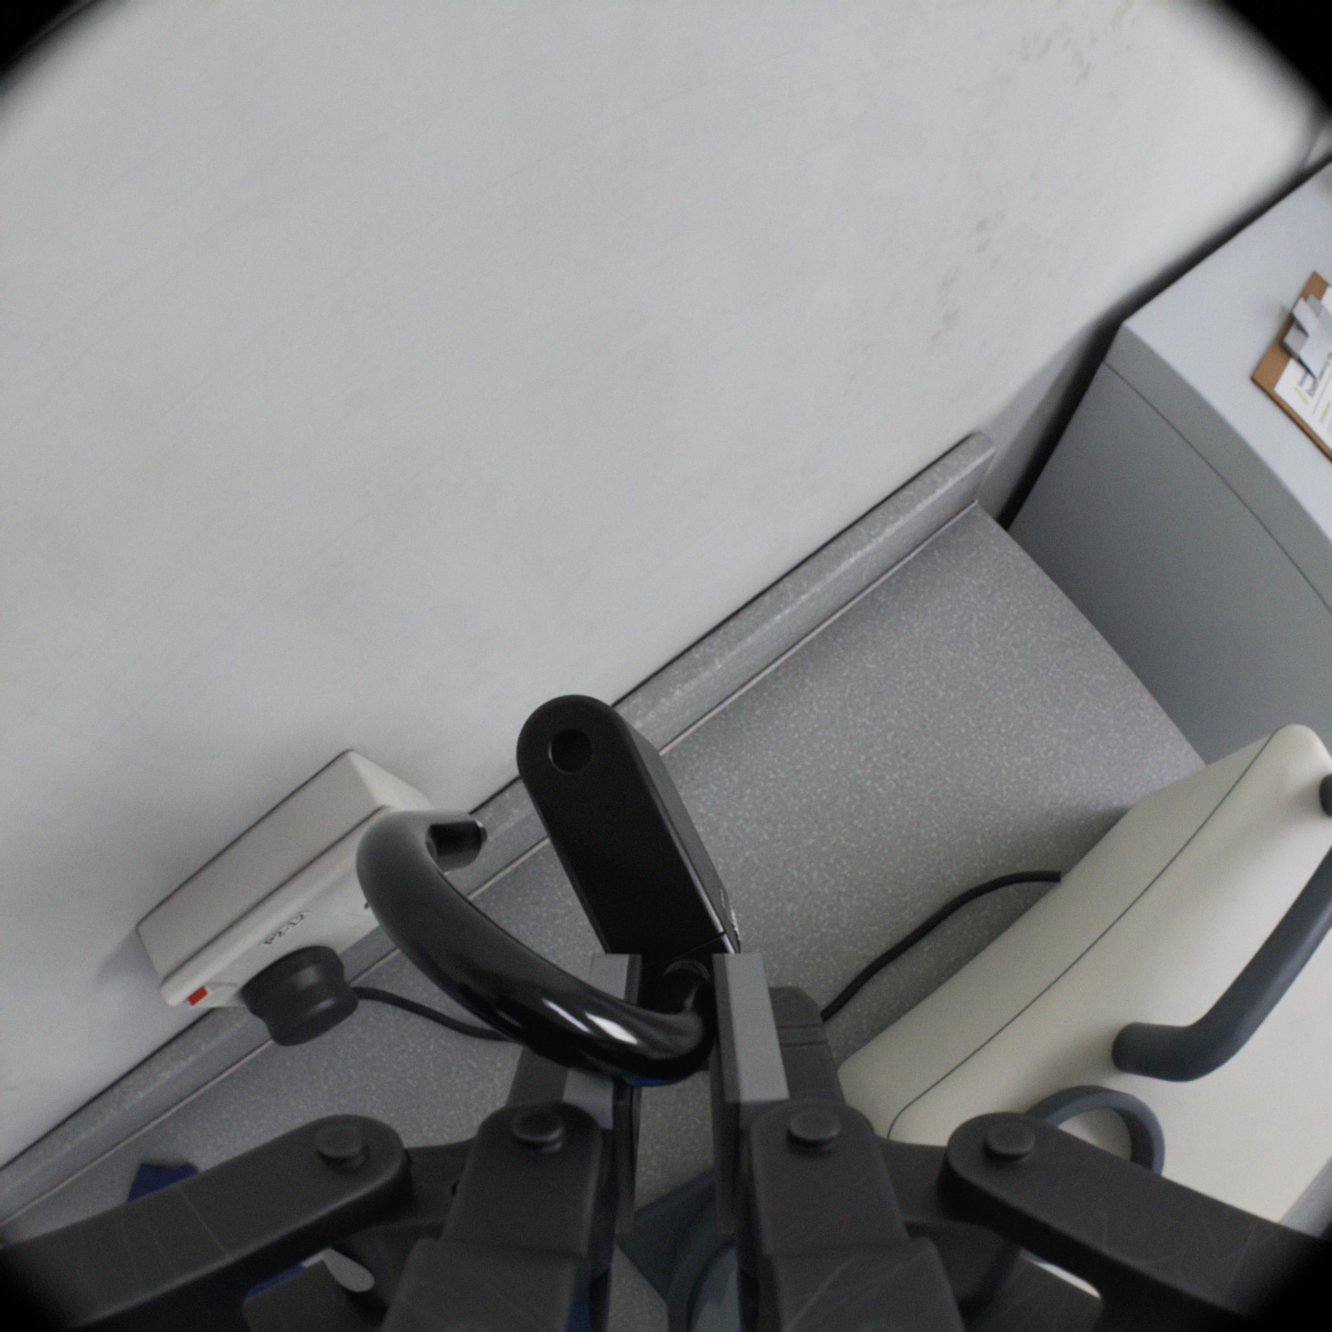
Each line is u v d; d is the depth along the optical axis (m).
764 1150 0.064
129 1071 0.336
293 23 0.074
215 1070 0.372
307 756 0.236
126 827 0.193
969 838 0.401
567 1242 0.053
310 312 0.121
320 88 0.086
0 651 0.120
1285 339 0.371
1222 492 0.399
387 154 0.104
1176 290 0.399
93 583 0.129
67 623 0.131
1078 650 0.429
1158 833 0.290
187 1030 0.340
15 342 0.082
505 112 0.111
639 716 0.376
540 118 0.116
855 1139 0.065
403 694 0.248
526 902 0.410
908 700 0.429
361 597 0.196
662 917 0.123
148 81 0.066
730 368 0.223
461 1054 0.385
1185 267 0.455
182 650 0.163
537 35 0.100
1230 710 0.501
